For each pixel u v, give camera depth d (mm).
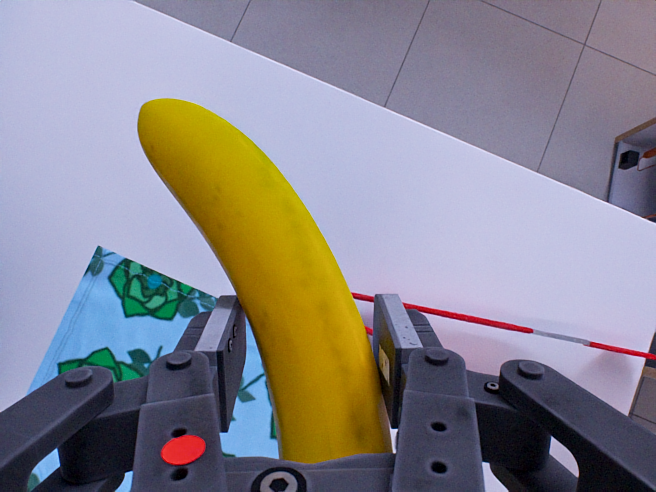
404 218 375
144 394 100
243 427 351
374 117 383
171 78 378
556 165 1165
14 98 369
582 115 1183
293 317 126
